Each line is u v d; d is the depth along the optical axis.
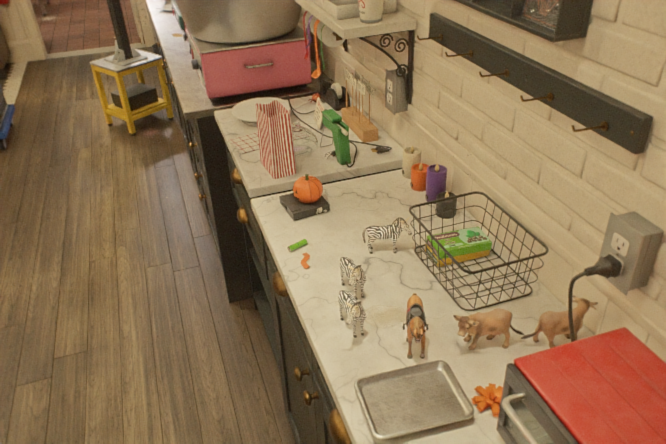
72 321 2.569
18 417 2.151
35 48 5.697
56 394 2.231
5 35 5.589
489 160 1.332
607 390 0.785
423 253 1.330
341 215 1.479
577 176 1.063
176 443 2.024
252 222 1.856
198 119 2.149
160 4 3.549
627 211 0.968
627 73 0.905
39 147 4.083
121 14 3.948
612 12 0.908
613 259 0.939
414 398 0.978
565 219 1.118
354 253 1.341
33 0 8.002
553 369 0.818
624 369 0.814
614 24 0.916
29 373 2.327
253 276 2.481
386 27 1.510
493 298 1.193
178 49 2.767
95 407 2.170
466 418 0.929
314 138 1.866
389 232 1.304
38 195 3.518
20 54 5.690
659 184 0.889
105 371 2.316
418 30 1.538
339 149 1.679
